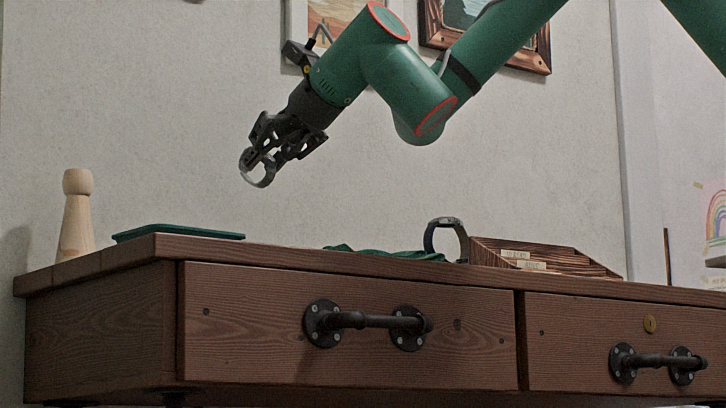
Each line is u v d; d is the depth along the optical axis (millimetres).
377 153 2341
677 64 5477
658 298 2101
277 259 1658
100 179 1992
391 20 1859
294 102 1900
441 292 1813
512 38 1930
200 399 1841
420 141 1956
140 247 1580
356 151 2312
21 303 1879
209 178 2113
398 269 1778
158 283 1576
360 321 1643
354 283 1722
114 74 2040
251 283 1623
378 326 1666
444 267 1830
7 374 1848
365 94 2349
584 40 2747
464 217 2444
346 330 1700
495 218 2494
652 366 1977
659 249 2752
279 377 1623
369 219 2303
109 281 1679
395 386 1734
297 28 2255
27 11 1967
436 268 1820
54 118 1963
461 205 2445
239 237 1707
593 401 2152
